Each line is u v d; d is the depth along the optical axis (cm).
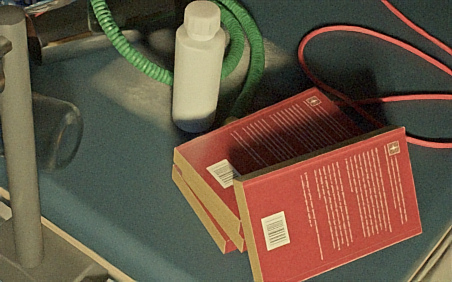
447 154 100.2
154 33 107.4
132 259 88.2
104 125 99.1
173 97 97.4
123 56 107.5
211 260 87.3
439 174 97.9
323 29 113.4
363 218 87.2
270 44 111.3
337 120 94.3
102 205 91.0
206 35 90.0
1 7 73.4
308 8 117.2
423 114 104.5
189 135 99.0
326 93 105.7
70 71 104.9
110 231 89.3
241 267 87.0
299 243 84.5
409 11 118.5
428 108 105.3
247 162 89.0
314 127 93.3
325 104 95.9
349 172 86.0
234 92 104.6
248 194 81.7
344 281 86.8
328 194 85.2
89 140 97.3
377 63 110.4
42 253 93.3
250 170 88.3
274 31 113.2
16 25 72.2
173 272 86.3
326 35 113.5
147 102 102.2
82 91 102.6
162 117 100.7
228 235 87.1
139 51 108.4
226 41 111.1
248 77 104.5
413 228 89.9
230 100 103.6
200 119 97.2
